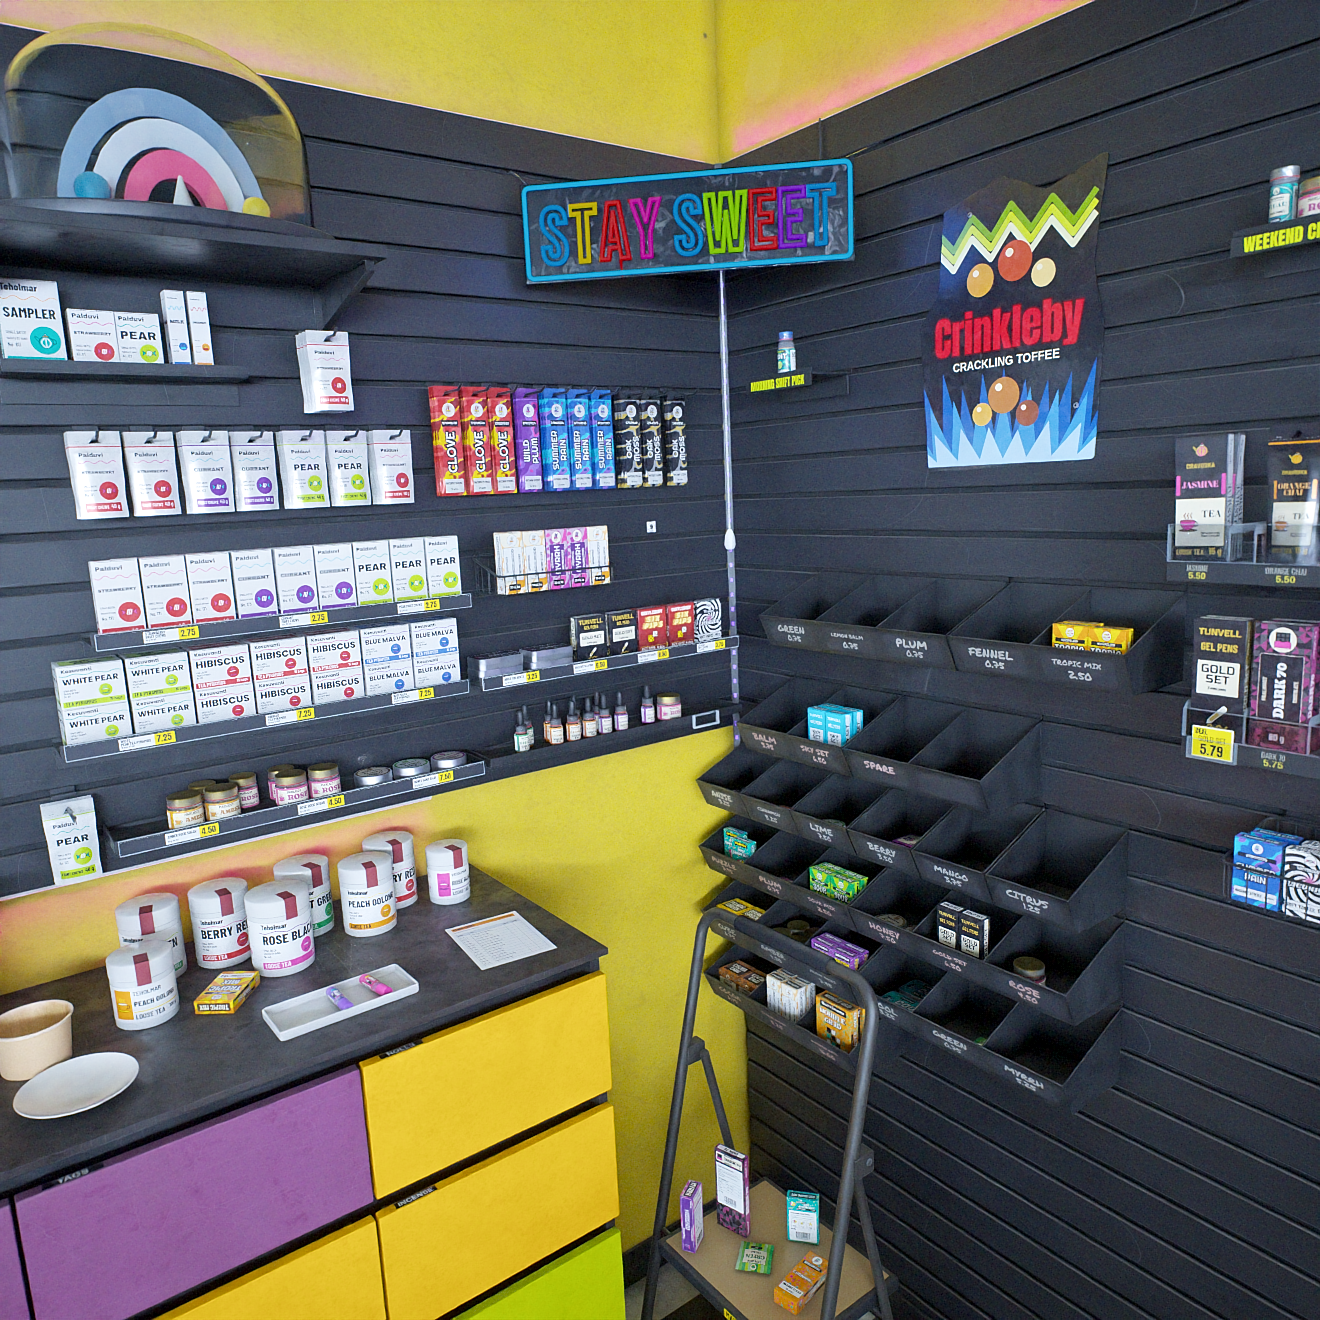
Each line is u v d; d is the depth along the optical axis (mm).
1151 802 1535
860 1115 1513
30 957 1519
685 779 2263
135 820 1567
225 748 1635
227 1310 1264
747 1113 2511
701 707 2218
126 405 1494
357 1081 1335
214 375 1493
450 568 1749
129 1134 1211
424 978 1488
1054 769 1662
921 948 1747
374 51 1671
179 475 1551
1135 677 1385
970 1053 1693
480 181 1787
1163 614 1476
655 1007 2287
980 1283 1954
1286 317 1296
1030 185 1546
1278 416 1320
